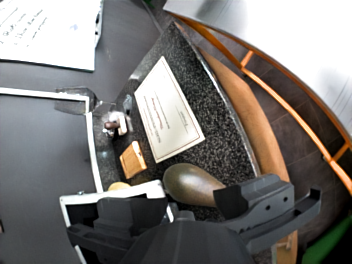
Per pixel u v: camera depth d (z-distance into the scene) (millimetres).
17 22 425
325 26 62
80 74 613
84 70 633
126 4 1627
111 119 543
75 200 162
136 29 1296
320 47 76
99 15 856
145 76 356
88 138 475
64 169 361
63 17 703
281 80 677
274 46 131
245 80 902
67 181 344
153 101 316
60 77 529
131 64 915
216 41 492
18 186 214
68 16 741
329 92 71
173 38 280
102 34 900
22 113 341
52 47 547
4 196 154
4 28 348
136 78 395
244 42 174
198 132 213
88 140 475
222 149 178
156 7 1967
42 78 461
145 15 1782
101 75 698
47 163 330
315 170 391
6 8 369
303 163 481
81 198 167
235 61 664
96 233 54
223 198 84
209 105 203
